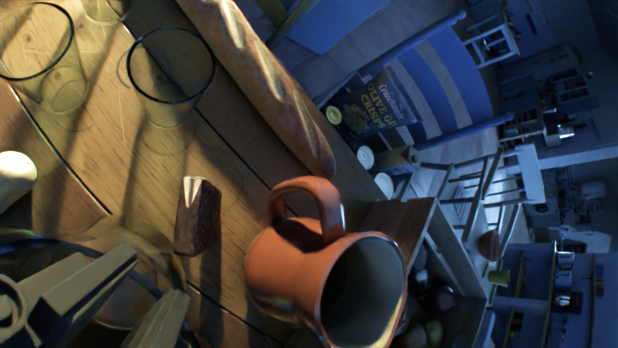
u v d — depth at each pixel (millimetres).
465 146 2628
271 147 319
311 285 146
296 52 1342
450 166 1084
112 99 211
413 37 610
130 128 221
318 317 134
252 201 293
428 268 346
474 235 695
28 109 153
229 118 291
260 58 276
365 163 707
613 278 1386
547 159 3139
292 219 239
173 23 259
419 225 302
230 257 265
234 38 262
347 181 388
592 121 2722
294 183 190
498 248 709
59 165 172
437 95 717
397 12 2236
